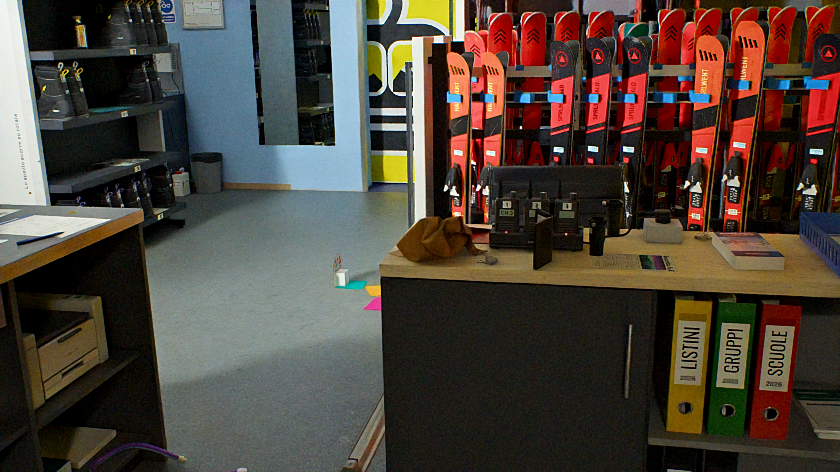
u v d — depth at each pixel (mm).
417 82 3174
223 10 6823
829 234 1862
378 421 2849
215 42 6921
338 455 2647
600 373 1720
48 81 4328
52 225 2212
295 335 3703
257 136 7071
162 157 5435
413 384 1821
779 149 3120
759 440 1745
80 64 5035
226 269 4761
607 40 3030
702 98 2986
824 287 1575
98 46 5039
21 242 2018
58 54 4315
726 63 3045
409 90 3298
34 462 2052
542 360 1739
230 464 2604
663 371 1879
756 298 1738
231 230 5703
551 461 1799
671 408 1778
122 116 4937
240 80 6966
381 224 5797
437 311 1761
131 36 5011
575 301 1689
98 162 5263
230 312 4025
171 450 2699
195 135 7193
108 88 5343
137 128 5711
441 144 3311
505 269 1703
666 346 1838
